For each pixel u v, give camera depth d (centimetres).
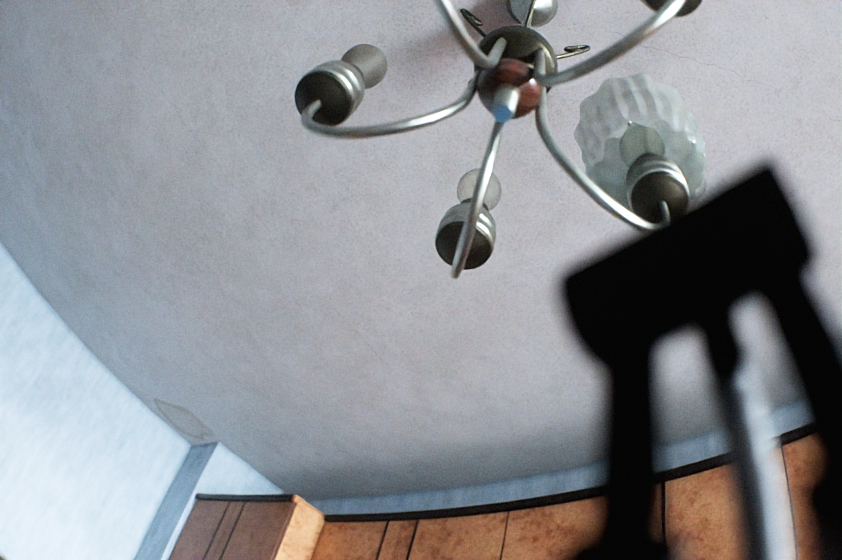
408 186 131.6
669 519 114.5
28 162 158.5
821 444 5.2
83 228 174.5
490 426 189.9
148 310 196.7
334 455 233.9
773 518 6.9
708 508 109.0
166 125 134.2
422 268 147.8
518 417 182.8
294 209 144.3
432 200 132.8
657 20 28.6
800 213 7.8
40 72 128.4
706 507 109.7
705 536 103.1
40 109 139.2
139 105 131.2
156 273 179.0
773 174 8.3
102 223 169.2
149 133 137.3
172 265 173.4
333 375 190.6
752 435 8.1
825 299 120.4
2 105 141.5
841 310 120.8
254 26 110.3
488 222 55.9
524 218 130.1
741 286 8.9
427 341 166.7
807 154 97.2
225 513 206.4
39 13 112.4
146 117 133.6
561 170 119.2
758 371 144.3
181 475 256.8
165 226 161.3
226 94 124.2
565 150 115.7
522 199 126.7
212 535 197.3
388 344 171.9
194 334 197.8
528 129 114.6
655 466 7.6
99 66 124.0
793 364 6.5
